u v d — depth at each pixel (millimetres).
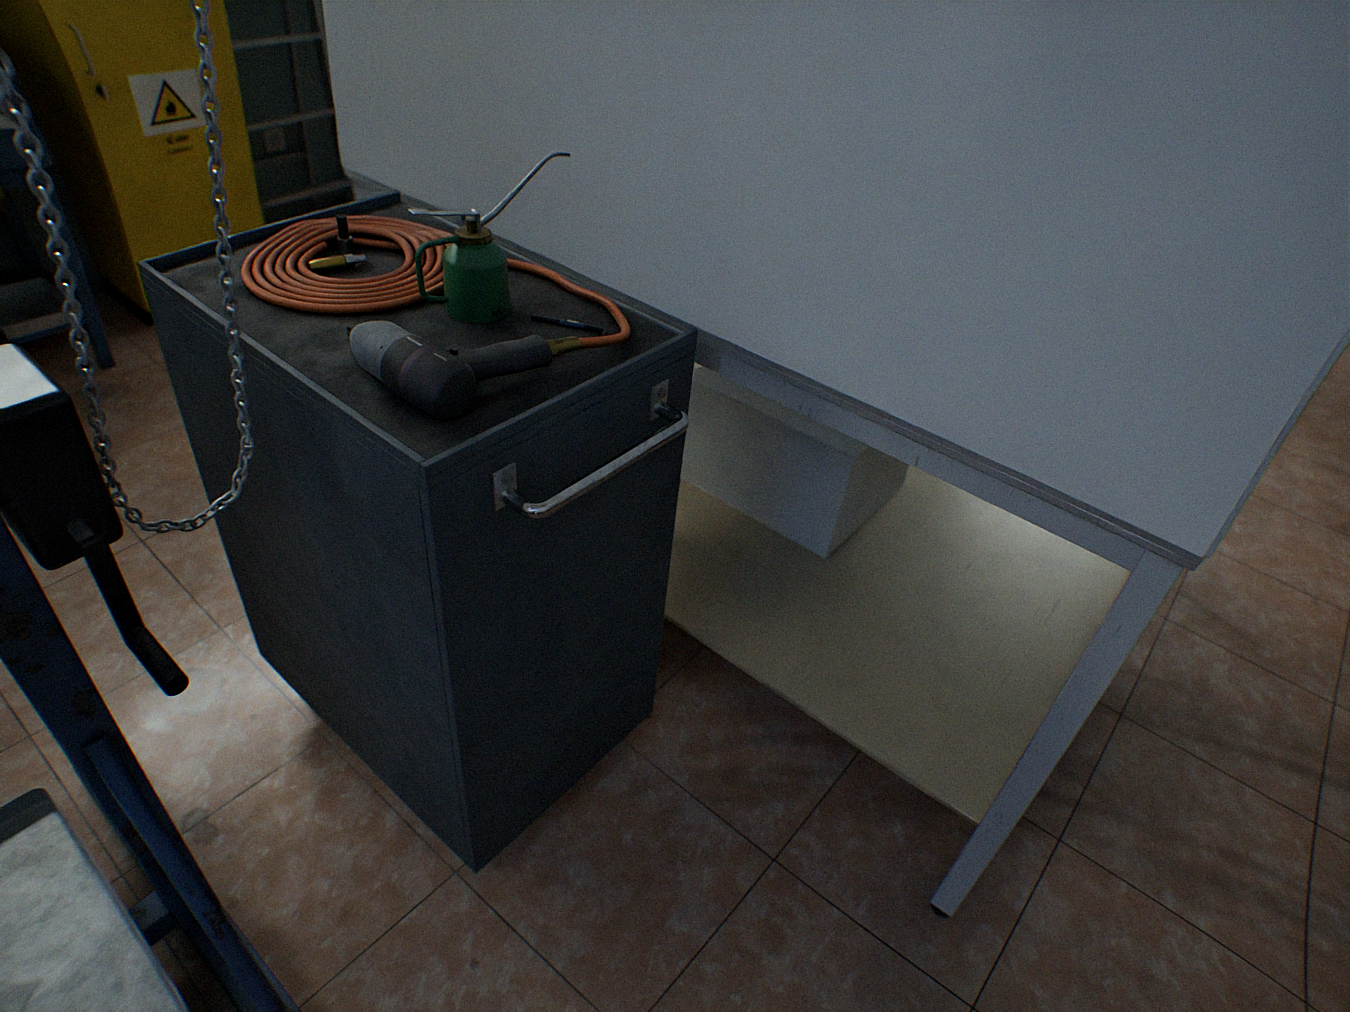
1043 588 1790
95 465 787
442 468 819
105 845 1394
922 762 1417
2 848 1258
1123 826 1599
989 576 1806
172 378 1203
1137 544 907
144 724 1590
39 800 1310
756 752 1675
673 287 1168
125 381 2517
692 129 1034
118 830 1053
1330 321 697
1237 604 2142
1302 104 650
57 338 2682
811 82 909
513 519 949
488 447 860
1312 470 2698
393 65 1347
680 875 1461
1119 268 791
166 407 2428
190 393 1175
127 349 2663
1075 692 1053
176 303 1056
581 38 1081
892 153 886
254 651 1762
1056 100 761
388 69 1360
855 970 1351
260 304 1055
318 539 1083
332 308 1041
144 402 2439
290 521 1125
